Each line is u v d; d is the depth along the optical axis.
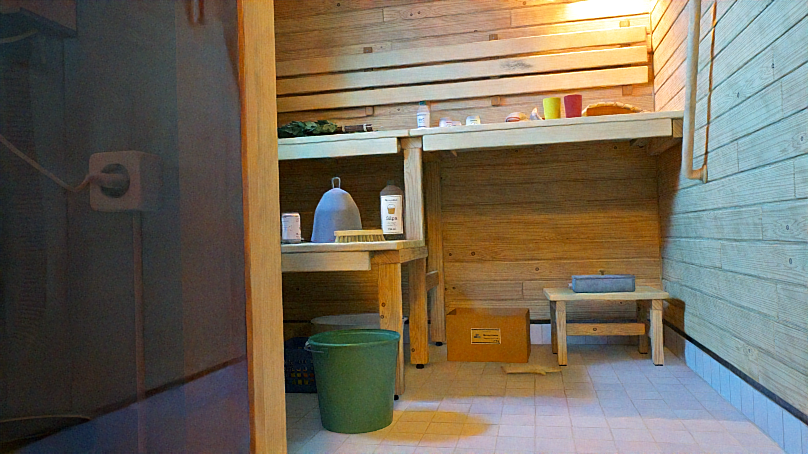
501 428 1.663
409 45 3.020
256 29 0.751
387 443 1.573
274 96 0.796
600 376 2.214
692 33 1.848
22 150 0.676
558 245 2.855
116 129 0.716
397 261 1.970
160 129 0.703
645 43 2.782
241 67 0.694
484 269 2.928
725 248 1.817
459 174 2.959
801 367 1.319
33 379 0.737
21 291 0.684
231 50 0.685
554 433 1.608
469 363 2.508
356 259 1.966
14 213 0.746
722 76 1.784
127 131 0.713
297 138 2.521
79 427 0.611
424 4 3.006
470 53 2.911
